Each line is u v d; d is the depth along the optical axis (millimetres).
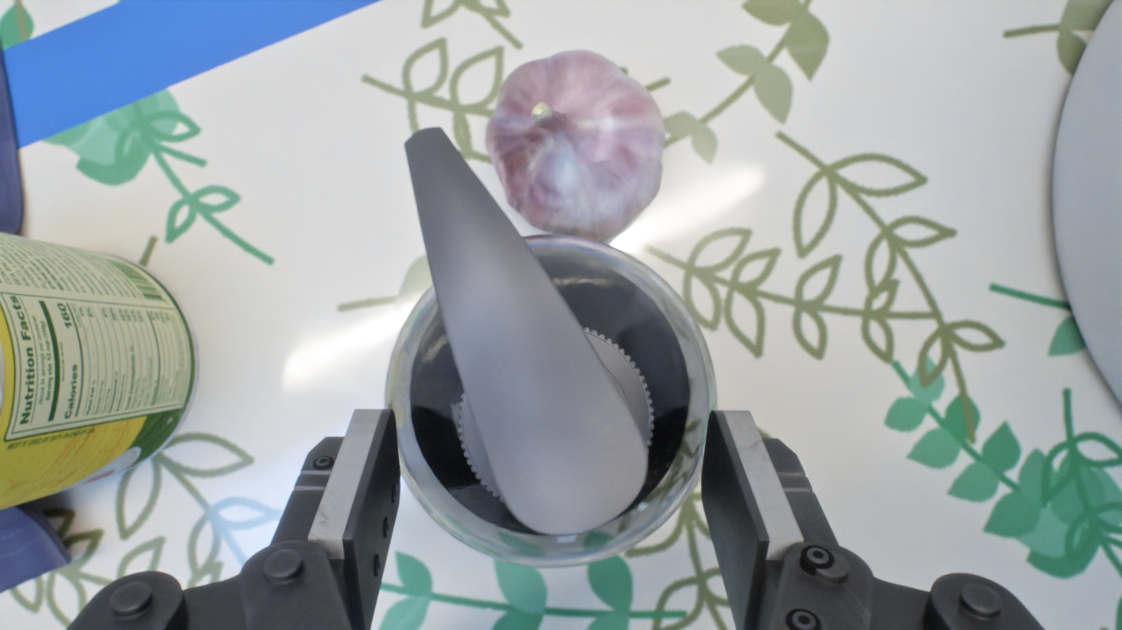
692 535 268
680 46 272
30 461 187
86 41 270
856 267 271
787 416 269
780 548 118
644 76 272
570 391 89
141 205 269
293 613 103
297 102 271
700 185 271
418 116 271
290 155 270
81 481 231
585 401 89
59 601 266
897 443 270
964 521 269
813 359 270
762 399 270
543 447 89
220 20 271
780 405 270
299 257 269
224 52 271
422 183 92
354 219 270
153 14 271
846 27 273
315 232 270
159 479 267
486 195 91
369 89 271
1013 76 273
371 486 130
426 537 267
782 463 140
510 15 272
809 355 270
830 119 272
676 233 271
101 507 267
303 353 269
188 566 266
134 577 108
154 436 251
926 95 273
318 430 268
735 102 272
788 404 270
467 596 267
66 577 266
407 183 270
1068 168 251
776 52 273
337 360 269
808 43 273
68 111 270
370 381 268
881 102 273
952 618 103
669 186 271
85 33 270
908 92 273
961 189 272
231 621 108
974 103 273
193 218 269
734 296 270
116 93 270
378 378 269
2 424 170
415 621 267
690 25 273
